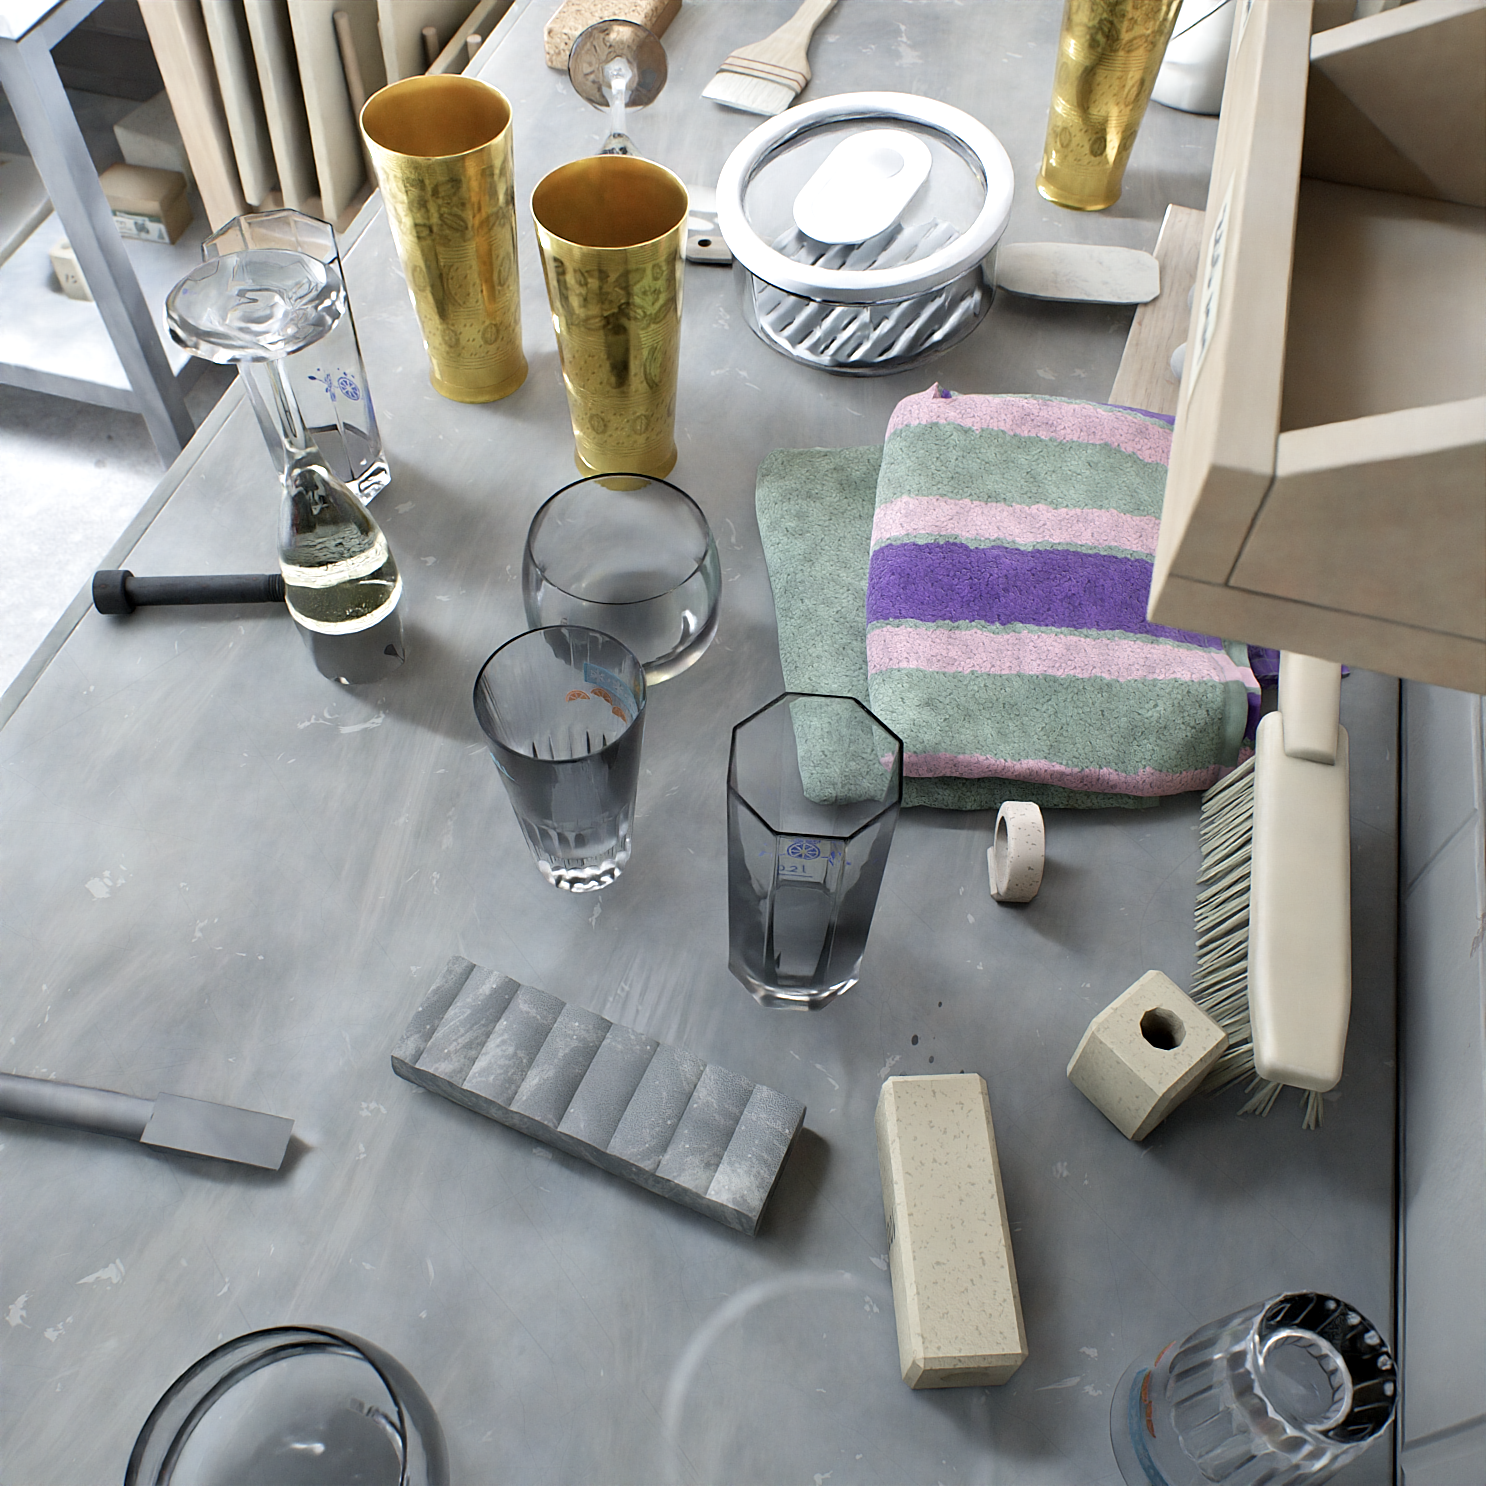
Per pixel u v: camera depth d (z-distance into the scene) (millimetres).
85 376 1815
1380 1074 558
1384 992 579
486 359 751
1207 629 287
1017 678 617
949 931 591
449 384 767
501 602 690
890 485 665
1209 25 900
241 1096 543
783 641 658
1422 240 344
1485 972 505
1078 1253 515
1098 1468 474
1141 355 781
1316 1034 503
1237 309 279
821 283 719
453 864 604
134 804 618
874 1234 517
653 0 971
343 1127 536
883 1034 563
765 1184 504
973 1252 477
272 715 648
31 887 593
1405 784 639
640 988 572
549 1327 496
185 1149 518
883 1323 500
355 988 570
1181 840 619
